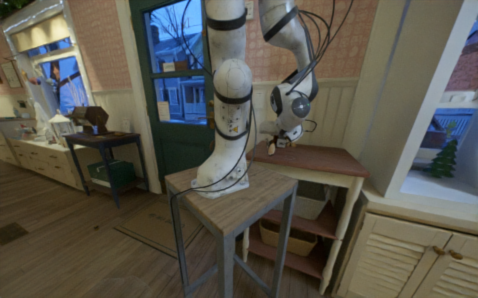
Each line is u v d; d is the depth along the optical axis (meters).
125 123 1.768
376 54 0.819
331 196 1.151
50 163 2.077
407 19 0.716
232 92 0.378
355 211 0.782
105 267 1.092
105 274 1.047
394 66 0.764
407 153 0.612
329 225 0.873
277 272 0.741
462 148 0.777
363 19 0.811
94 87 1.889
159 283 0.997
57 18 1.791
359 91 0.893
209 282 1.006
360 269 0.794
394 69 0.760
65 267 1.089
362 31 0.826
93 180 1.852
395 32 0.769
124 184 1.840
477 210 0.582
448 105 0.533
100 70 1.751
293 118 0.524
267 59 1.046
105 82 1.780
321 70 0.947
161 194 1.992
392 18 0.759
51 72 5.589
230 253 0.381
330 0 0.839
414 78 0.612
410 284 0.713
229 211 0.405
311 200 0.847
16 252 1.196
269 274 1.057
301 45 0.507
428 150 0.933
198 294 0.941
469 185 0.721
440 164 0.772
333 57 0.906
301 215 0.925
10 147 2.536
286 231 0.644
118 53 1.565
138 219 1.544
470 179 0.722
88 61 1.786
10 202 1.801
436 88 0.530
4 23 2.234
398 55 0.744
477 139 0.719
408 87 0.639
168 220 1.534
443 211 0.603
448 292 0.666
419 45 0.612
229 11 0.375
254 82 1.108
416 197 0.644
